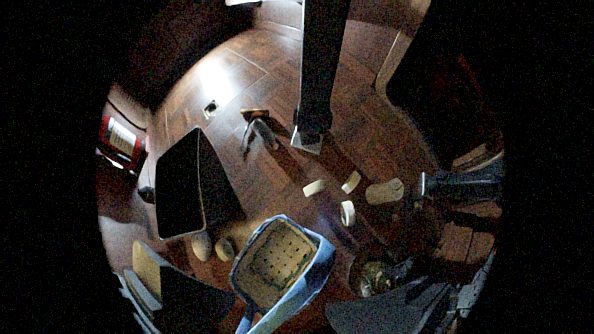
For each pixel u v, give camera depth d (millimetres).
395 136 388
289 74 433
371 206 338
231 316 255
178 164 248
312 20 87
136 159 165
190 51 537
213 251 303
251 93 412
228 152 365
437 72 480
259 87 418
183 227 241
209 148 242
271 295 239
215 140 374
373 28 231
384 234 321
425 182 345
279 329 255
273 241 310
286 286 264
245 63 457
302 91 183
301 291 94
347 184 302
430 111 1270
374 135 384
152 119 408
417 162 370
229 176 350
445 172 237
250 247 215
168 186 222
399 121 404
